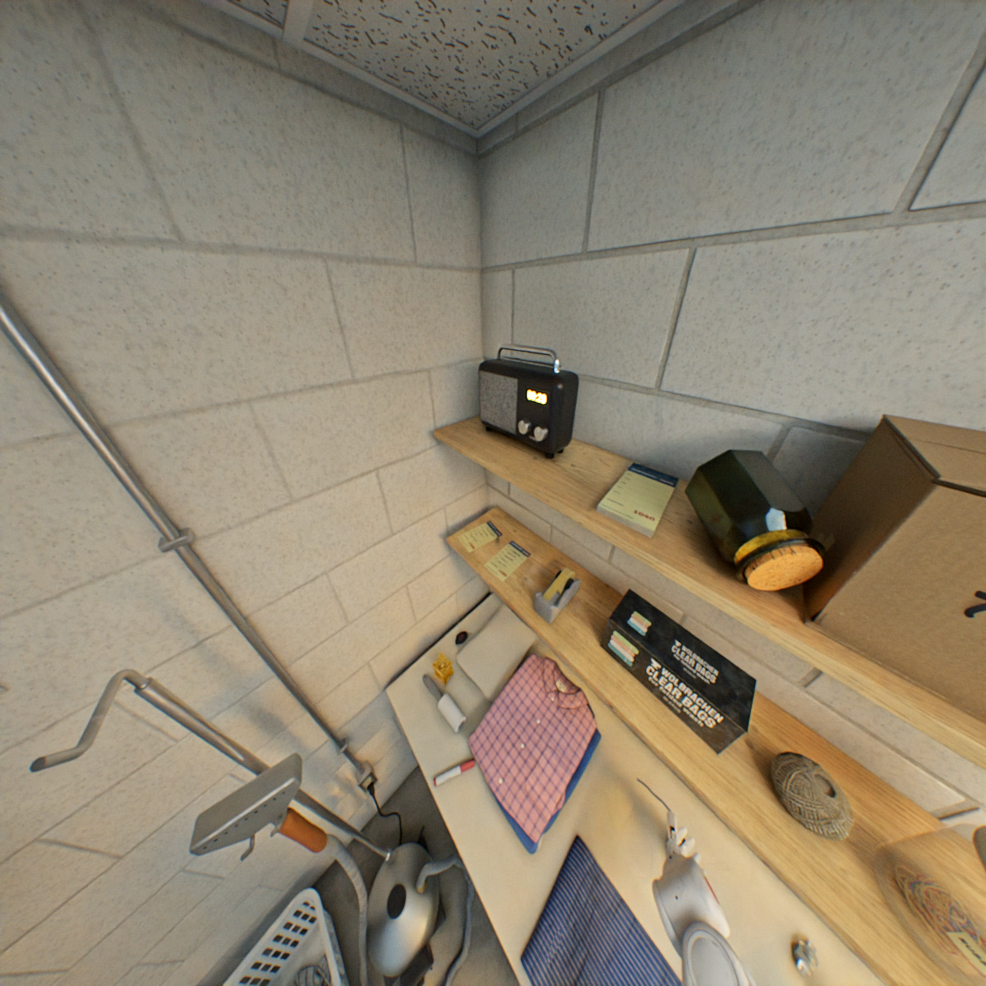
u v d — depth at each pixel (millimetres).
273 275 437
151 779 551
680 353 445
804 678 457
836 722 438
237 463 487
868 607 226
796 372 351
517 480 510
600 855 656
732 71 307
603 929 568
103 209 309
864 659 237
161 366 384
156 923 665
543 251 567
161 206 337
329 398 562
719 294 384
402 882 985
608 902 596
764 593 298
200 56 319
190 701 558
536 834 641
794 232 316
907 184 252
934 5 214
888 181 258
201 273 381
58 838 469
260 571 576
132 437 386
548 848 667
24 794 420
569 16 337
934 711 203
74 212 297
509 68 416
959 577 185
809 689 454
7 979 479
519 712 850
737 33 295
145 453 401
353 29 352
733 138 324
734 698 424
